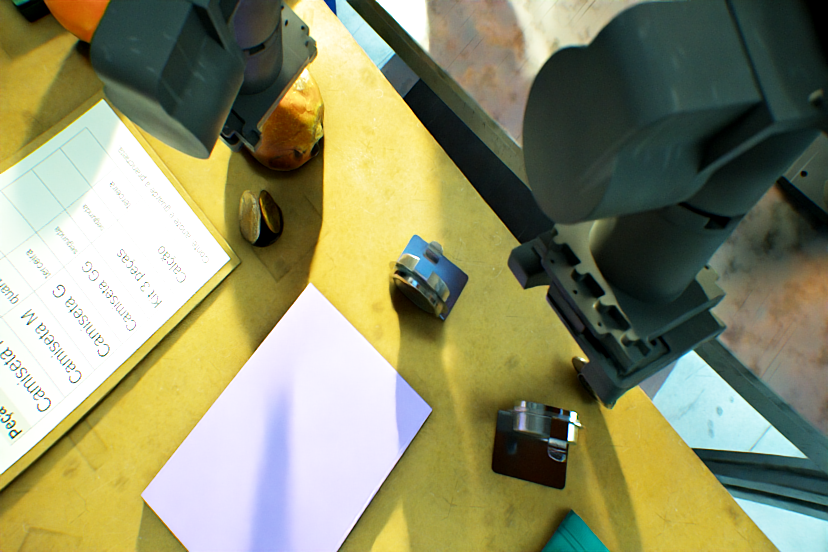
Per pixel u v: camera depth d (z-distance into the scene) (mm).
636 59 166
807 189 546
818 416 509
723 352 528
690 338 299
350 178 562
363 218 553
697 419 1342
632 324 264
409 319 532
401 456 505
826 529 1304
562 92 196
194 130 274
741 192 223
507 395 521
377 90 584
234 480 485
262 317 527
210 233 539
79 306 515
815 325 527
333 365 510
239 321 525
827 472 548
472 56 575
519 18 587
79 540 481
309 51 402
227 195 552
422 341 528
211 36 274
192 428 503
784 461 649
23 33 579
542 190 215
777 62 177
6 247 524
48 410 494
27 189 538
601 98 178
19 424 491
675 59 165
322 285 536
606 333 266
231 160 560
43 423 492
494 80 570
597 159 183
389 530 491
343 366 510
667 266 256
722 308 527
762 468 683
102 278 522
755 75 174
